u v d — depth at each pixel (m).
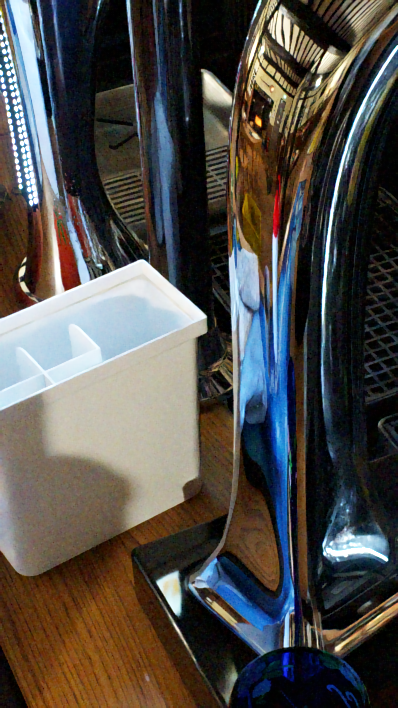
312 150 0.654
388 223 1.386
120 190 1.471
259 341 0.733
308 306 0.710
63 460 0.940
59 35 1.065
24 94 1.087
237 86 0.672
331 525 0.816
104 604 0.966
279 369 0.735
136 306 1.008
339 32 0.632
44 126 1.105
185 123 0.980
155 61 0.947
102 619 0.956
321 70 0.637
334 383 0.754
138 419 0.960
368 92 0.647
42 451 0.924
